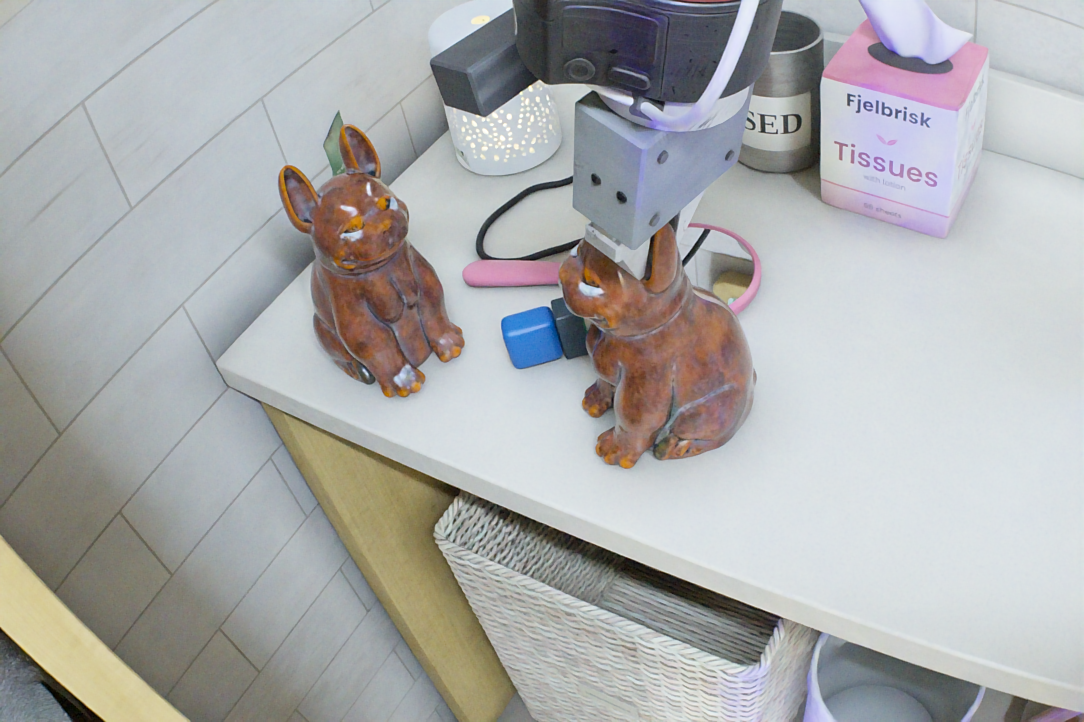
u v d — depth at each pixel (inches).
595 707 45.15
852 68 26.25
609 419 25.07
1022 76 28.10
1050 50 26.64
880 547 20.97
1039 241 26.96
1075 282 25.50
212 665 33.91
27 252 22.76
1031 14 26.15
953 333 25.04
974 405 23.22
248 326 31.40
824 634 42.00
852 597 20.23
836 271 27.49
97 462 26.94
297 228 23.49
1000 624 18.88
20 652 12.52
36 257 23.09
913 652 19.52
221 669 34.43
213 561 32.74
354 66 32.09
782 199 30.20
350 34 31.39
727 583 21.62
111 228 25.23
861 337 25.54
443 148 35.57
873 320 25.90
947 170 25.82
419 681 48.55
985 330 24.89
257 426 33.10
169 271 27.68
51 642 7.63
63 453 25.63
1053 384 23.13
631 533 22.52
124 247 25.86
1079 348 23.77
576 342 26.32
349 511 36.01
